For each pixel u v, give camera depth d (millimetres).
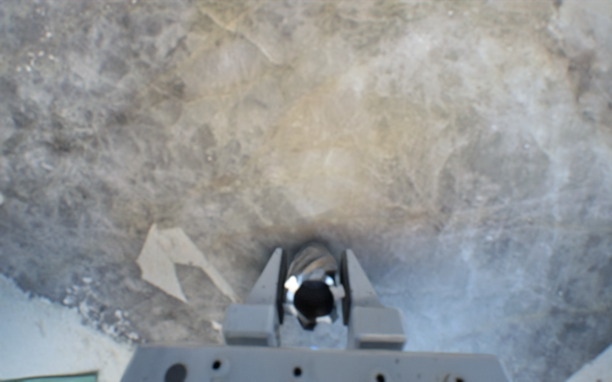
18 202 181
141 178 176
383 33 165
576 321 167
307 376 76
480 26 162
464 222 167
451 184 167
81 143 177
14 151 179
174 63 172
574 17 159
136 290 179
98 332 182
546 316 167
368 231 170
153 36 172
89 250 180
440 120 165
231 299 176
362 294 108
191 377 79
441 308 170
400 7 164
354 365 80
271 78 169
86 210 179
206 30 170
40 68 176
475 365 79
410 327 172
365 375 78
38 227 181
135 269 179
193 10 170
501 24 161
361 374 78
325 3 166
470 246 168
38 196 180
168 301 179
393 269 171
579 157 163
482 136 165
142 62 173
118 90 174
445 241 168
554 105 162
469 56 163
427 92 165
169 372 78
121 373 182
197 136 173
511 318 168
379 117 167
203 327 178
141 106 174
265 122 171
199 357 83
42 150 178
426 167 167
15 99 178
